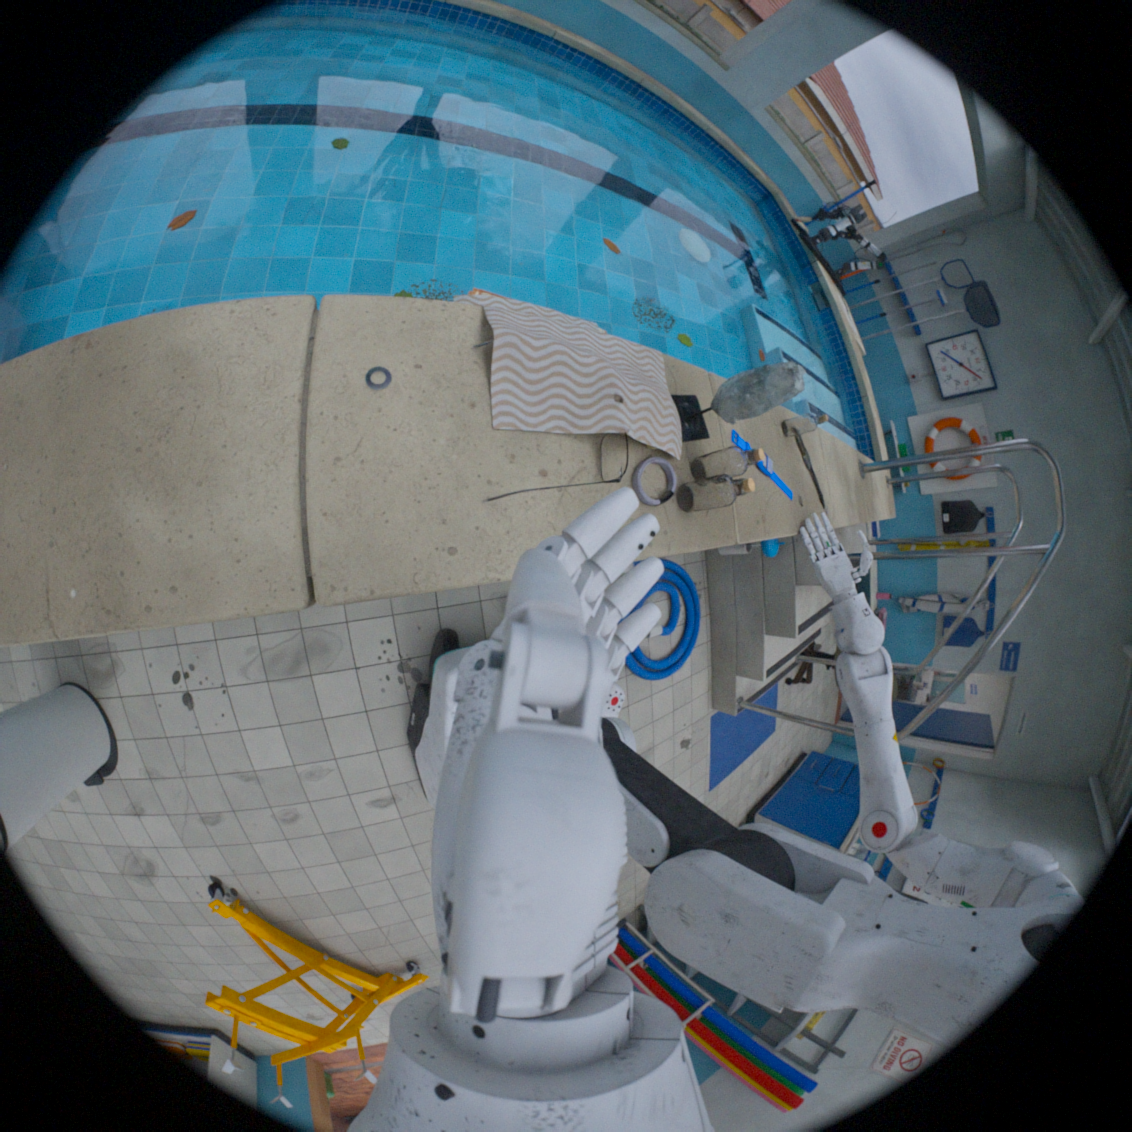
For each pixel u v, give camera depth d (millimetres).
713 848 326
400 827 951
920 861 220
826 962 124
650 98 824
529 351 292
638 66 680
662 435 374
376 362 249
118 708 488
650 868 376
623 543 132
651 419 360
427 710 856
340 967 650
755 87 656
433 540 276
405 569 264
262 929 529
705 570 1750
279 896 664
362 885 839
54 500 93
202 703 668
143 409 142
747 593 1540
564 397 327
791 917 178
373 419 250
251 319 187
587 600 132
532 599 55
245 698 749
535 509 323
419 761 868
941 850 204
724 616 1674
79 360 90
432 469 276
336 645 913
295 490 221
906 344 1990
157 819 485
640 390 345
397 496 261
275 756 774
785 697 2310
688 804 443
